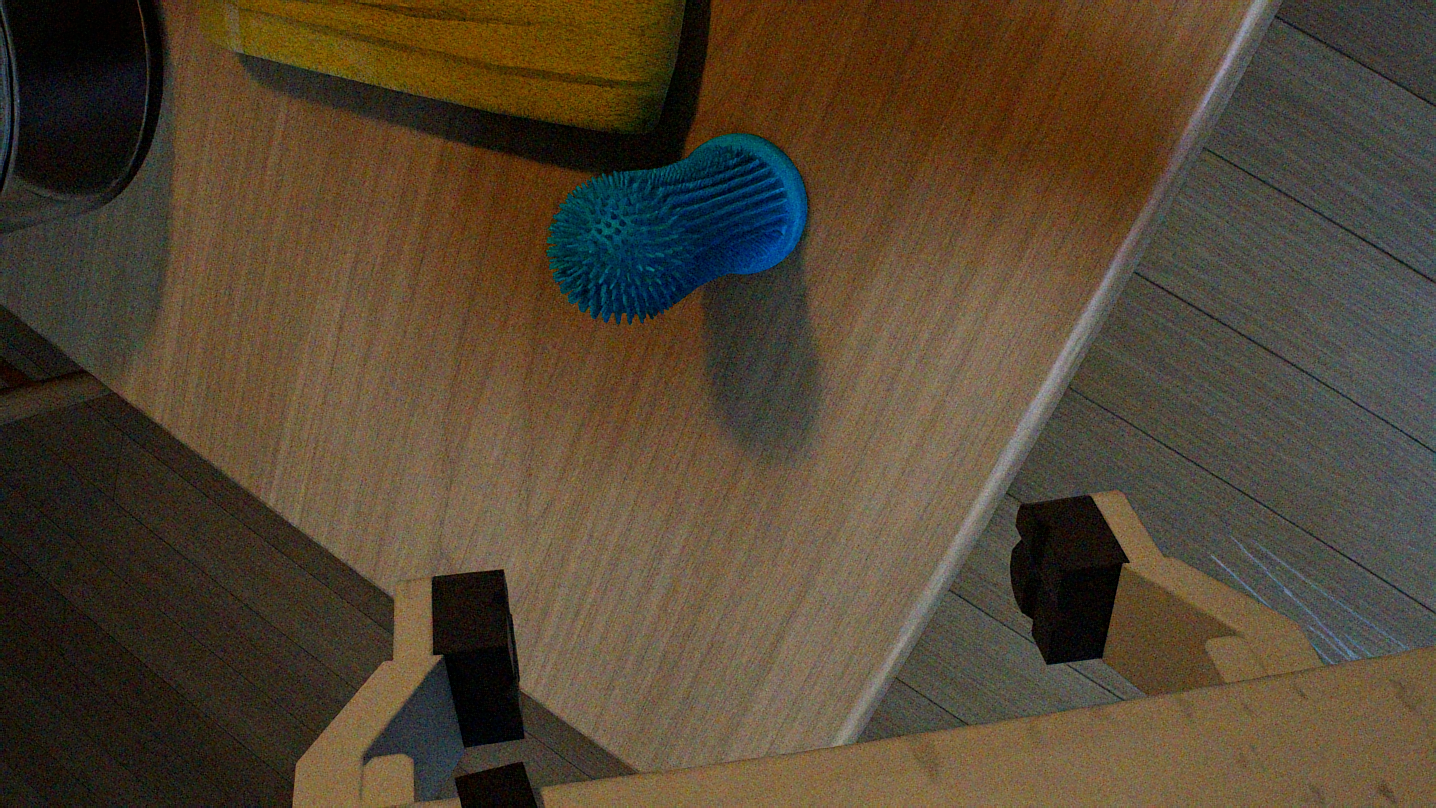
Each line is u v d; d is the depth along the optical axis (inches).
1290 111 34.61
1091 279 10.87
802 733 13.72
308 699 60.75
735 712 14.01
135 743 68.73
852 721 13.43
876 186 11.44
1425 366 35.14
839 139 11.44
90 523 64.10
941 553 12.33
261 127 14.28
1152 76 10.11
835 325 12.05
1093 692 43.05
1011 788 5.51
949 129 10.99
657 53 11.24
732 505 13.18
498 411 14.09
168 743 67.27
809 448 12.59
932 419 11.93
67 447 62.99
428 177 13.50
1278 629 6.58
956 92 10.85
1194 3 9.78
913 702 46.25
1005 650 43.99
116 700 68.20
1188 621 6.86
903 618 12.74
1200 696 5.89
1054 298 11.07
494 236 13.38
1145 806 5.40
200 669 63.81
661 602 13.96
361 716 6.37
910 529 12.39
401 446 14.87
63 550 65.96
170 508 60.78
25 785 76.08
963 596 44.03
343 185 14.03
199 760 66.47
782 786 5.57
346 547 15.80
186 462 59.19
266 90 14.08
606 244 9.86
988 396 11.62
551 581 14.54
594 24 11.15
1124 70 10.19
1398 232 34.34
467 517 14.78
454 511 14.83
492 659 6.83
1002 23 10.49
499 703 7.03
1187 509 39.65
